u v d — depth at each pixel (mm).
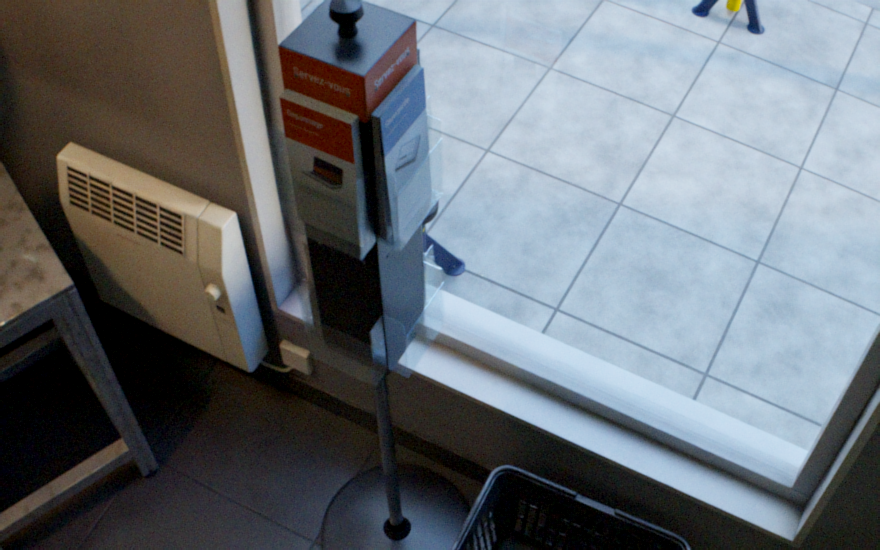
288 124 1188
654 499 2075
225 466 2271
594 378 2065
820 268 2762
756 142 2987
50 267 1693
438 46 3057
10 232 1722
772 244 2786
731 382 2538
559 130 2920
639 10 3251
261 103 1725
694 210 2817
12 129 2021
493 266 2641
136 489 2216
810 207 2876
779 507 2010
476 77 3001
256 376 2395
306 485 2271
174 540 2167
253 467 2278
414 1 3160
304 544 2200
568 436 2040
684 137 2962
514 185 2792
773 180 2914
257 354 2190
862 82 3195
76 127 1910
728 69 3145
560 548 2221
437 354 2104
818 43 3272
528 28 3143
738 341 2605
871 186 2951
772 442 2085
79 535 2143
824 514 1861
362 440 2344
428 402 2158
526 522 2194
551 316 2580
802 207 2872
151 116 1777
